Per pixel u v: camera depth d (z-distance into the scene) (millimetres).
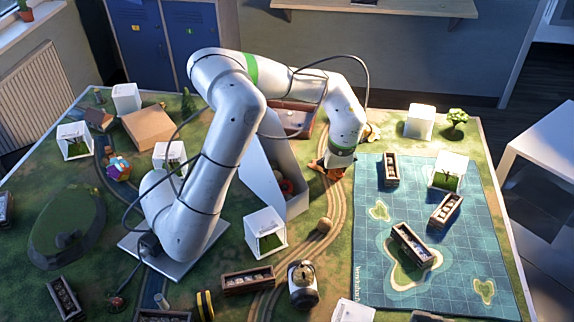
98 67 3507
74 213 1433
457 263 1320
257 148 1374
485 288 1255
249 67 1118
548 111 3420
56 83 2943
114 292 1262
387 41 3237
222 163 1013
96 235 1410
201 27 2900
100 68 3536
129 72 3243
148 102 1991
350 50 3333
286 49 3413
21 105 2654
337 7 2775
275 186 1391
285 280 1285
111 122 1834
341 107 1290
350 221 1451
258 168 1437
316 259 1339
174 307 1224
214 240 1381
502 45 3120
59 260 1323
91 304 1234
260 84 1147
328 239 1396
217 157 1005
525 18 2969
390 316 1196
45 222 1406
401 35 3189
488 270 1300
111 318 1201
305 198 1448
